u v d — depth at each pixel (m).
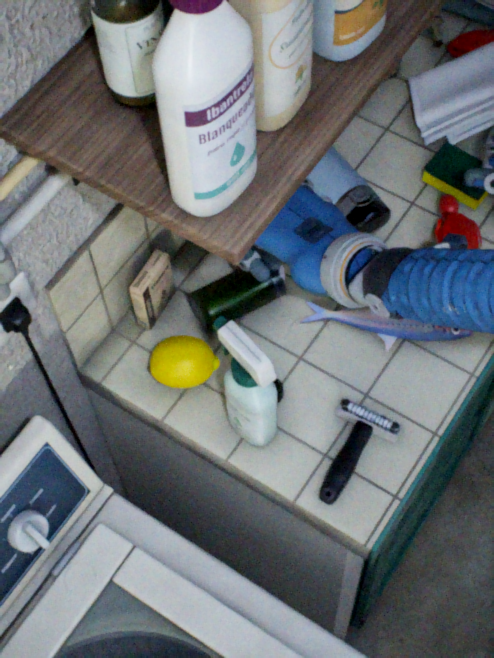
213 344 1.503
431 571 2.212
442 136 1.650
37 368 1.399
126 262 1.447
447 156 1.623
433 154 1.666
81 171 1.013
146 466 1.709
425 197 1.624
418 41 1.791
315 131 1.028
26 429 1.274
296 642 1.268
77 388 1.543
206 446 1.423
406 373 1.470
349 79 1.061
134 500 1.961
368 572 1.735
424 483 1.778
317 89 1.056
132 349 1.502
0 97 1.038
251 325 1.517
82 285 1.366
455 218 1.525
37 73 1.072
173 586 1.290
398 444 1.416
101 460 1.774
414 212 1.610
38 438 1.269
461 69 1.641
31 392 1.419
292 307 1.530
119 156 1.019
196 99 0.834
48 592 1.291
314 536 1.462
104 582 1.296
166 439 1.518
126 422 1.573
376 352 1.488
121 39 0.960
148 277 1.439
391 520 1.361
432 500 2.143
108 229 1.352
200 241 0.978
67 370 1.483
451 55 1.773
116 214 1.354
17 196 1.152
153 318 1.507
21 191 1.154
